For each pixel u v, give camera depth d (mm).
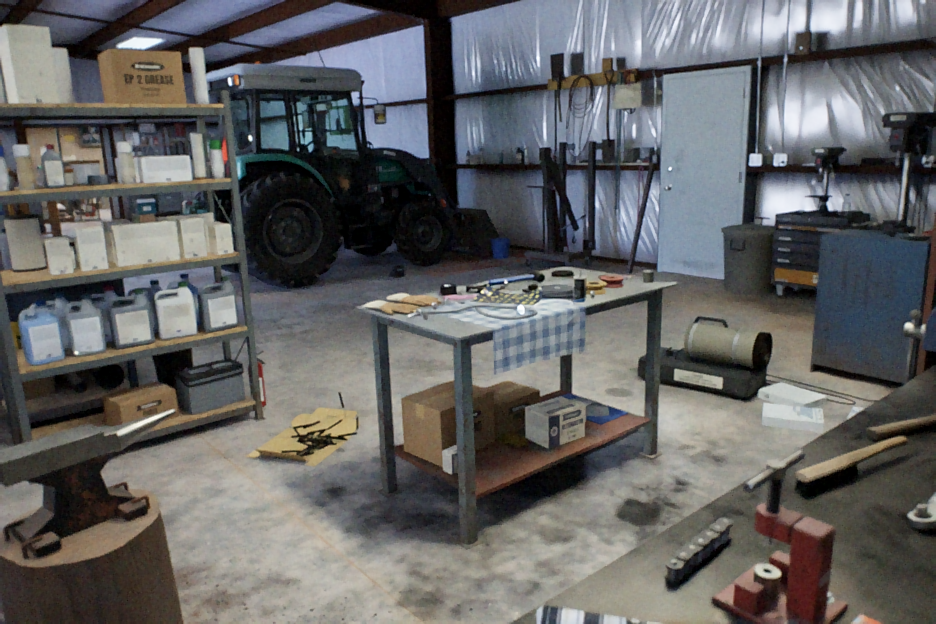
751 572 1006
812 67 6703
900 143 5569
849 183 6625
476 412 3070
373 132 12676
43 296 3708
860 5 6274
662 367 4419
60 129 20002
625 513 2940
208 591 2505
